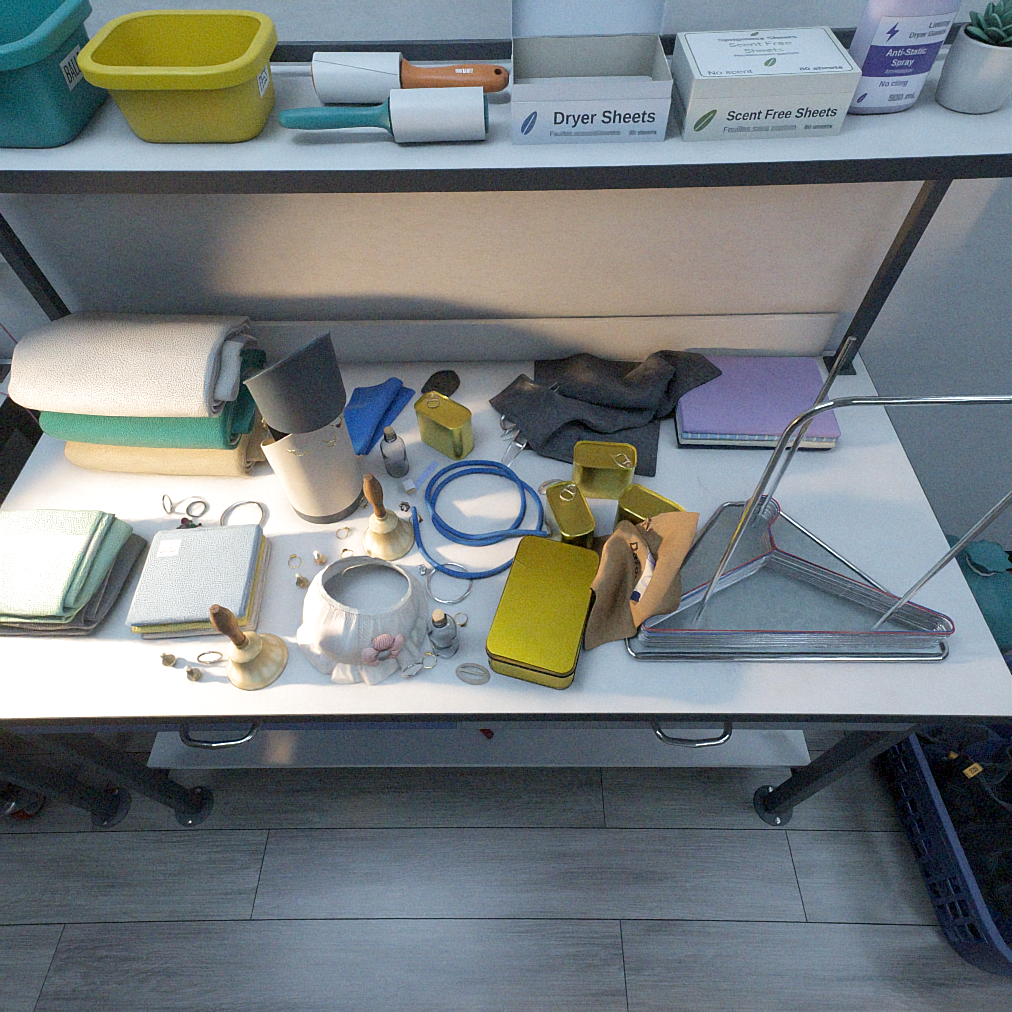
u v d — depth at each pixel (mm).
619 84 689
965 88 732
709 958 1408
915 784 1448
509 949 1422
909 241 1013
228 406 1016
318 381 796
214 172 711
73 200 1037
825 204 1035
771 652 903
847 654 900
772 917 1448
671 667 893
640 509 952
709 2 825
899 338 1251
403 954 1420
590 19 747
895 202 1034
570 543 940
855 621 918
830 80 687
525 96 698
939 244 1093
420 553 1007
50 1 767
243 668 866
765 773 1621
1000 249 1101
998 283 1154
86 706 877
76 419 1019
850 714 853
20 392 965
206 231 1076
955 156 698
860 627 912
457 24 843
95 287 1165
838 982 1383
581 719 875
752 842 1533
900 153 706
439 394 1097
